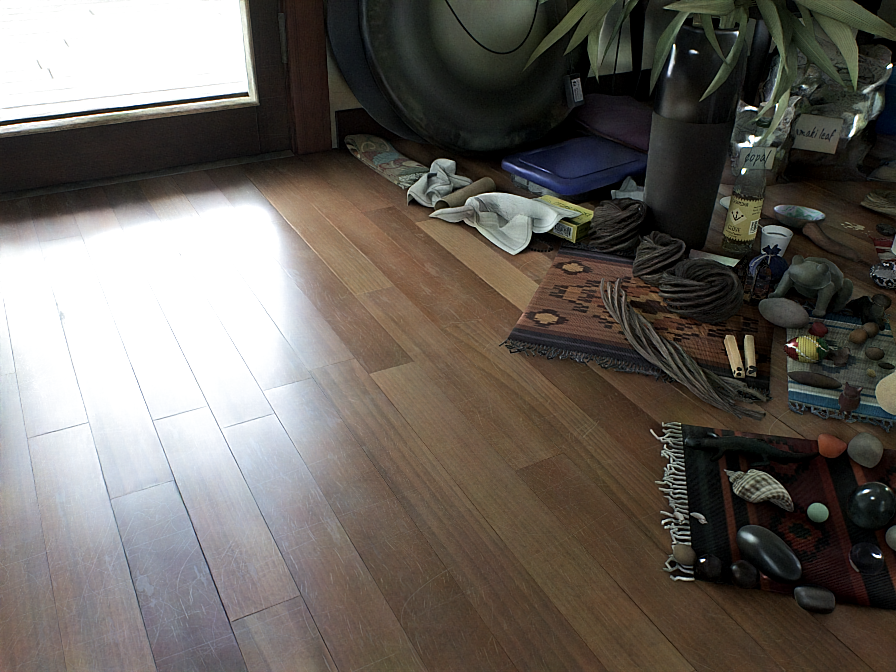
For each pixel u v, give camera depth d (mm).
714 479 1003
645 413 1122
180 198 1745
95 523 931
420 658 786
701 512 954
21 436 1061
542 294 1397
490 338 1281
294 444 1055
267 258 1507
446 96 1867
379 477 1004
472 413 1117
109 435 1065
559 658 788
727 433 1080
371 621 821
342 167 1916
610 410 1126
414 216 1680
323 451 1044
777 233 1550
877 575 877
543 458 1038
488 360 1228
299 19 1824
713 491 985
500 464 1027
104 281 1423
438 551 902
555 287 1419
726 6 1238
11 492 972
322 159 1960
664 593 857
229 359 1221
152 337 1270
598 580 870
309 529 928
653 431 1088
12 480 990
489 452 1047
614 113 2096
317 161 1948
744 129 1790
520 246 1550
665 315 1342
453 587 860
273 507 957
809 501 972
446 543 912
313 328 1299
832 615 835
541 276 1461
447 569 880
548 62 1970
